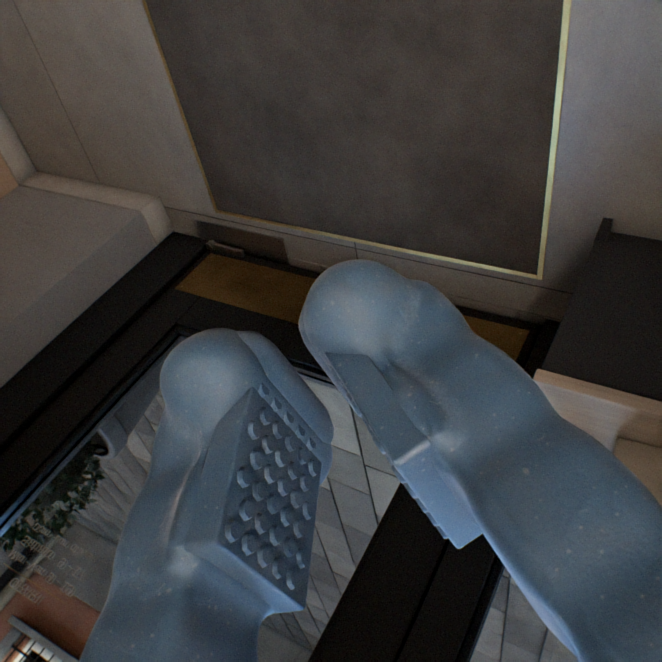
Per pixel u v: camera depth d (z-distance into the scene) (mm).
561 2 957
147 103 1570
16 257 1710
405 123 1245
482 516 70
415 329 94
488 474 72
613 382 909
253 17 1242
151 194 1828
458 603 1010
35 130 1891
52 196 1927
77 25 1495
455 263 1445
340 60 1216
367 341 92
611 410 873
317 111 1328
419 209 1379
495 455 74
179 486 94
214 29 1308
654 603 56
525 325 1443
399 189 1367
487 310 1498
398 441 79
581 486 66
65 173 1977
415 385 84
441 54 1110
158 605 81
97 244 1697
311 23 1190
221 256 1806
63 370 1536
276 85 1333
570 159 1136
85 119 1736
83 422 1435
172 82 1474
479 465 74
